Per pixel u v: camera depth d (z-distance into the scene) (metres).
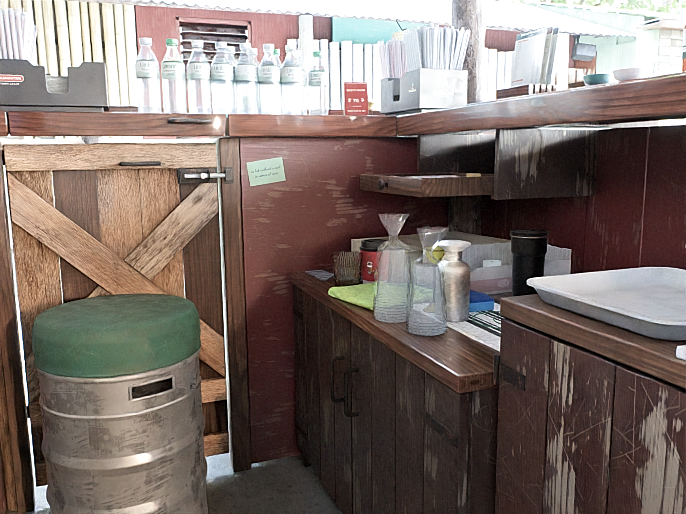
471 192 1.602
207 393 1.930
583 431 0.829
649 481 0.729
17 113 1.588
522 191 1.632
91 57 4.911
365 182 1.883
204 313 1.910
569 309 0.887
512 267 1.543
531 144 1.620
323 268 2.004
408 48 1.892
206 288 1.900
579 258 1.823
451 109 1.653
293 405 2.037
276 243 1.936
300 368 1.922
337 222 1.997
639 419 0.737
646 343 0.741
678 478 0.691
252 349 1.959
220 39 6.095
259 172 1.883
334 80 5.545
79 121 1.642
